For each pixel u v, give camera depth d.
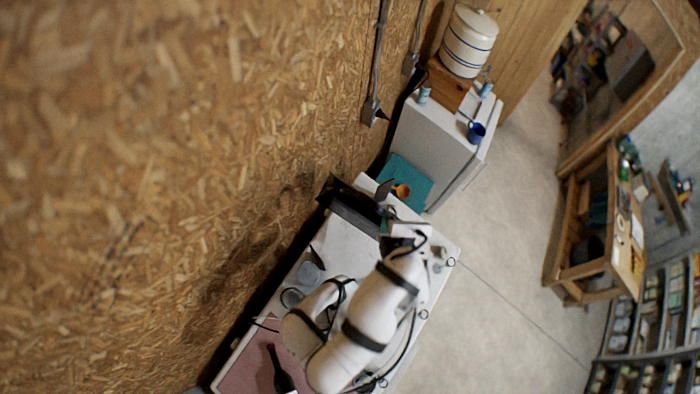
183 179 0.345
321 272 0.944
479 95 1.308
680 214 0.877
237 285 0.757
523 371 1.531
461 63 1.004
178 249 0.408
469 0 1.160
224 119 0.363
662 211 1.120
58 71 0.101
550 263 1.854
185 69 0.249
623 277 0.951
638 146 1.160
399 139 1.510
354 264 0.961
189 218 0.401
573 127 2.195
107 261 0.251
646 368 0.729
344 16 0.476
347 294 0.644
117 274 0.279
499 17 1.238
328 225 1.007
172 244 0.386
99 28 0.122
